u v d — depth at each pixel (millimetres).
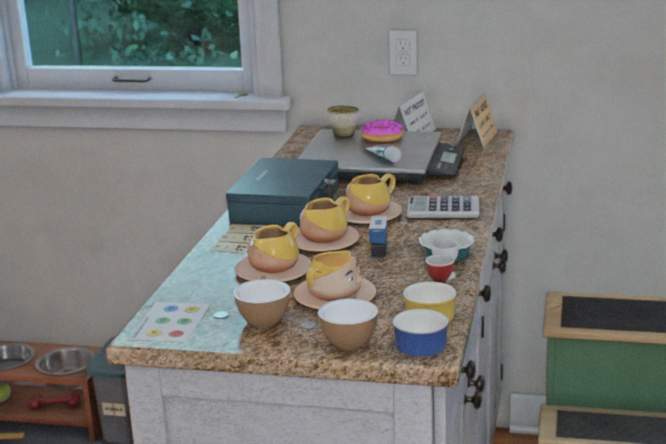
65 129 3226
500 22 2863
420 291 1927
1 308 3491
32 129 3248
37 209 3339
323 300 1967
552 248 3049
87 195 3287
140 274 3344
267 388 1830
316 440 1856
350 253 1982
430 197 2413
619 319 2855
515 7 2842
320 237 2199
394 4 2903
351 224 2331
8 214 3365
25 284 3441
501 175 2598
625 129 2894
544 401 3206
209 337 1861
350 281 1941
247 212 2346
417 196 2431
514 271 3095
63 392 3445
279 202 2320
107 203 3283
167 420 1903
